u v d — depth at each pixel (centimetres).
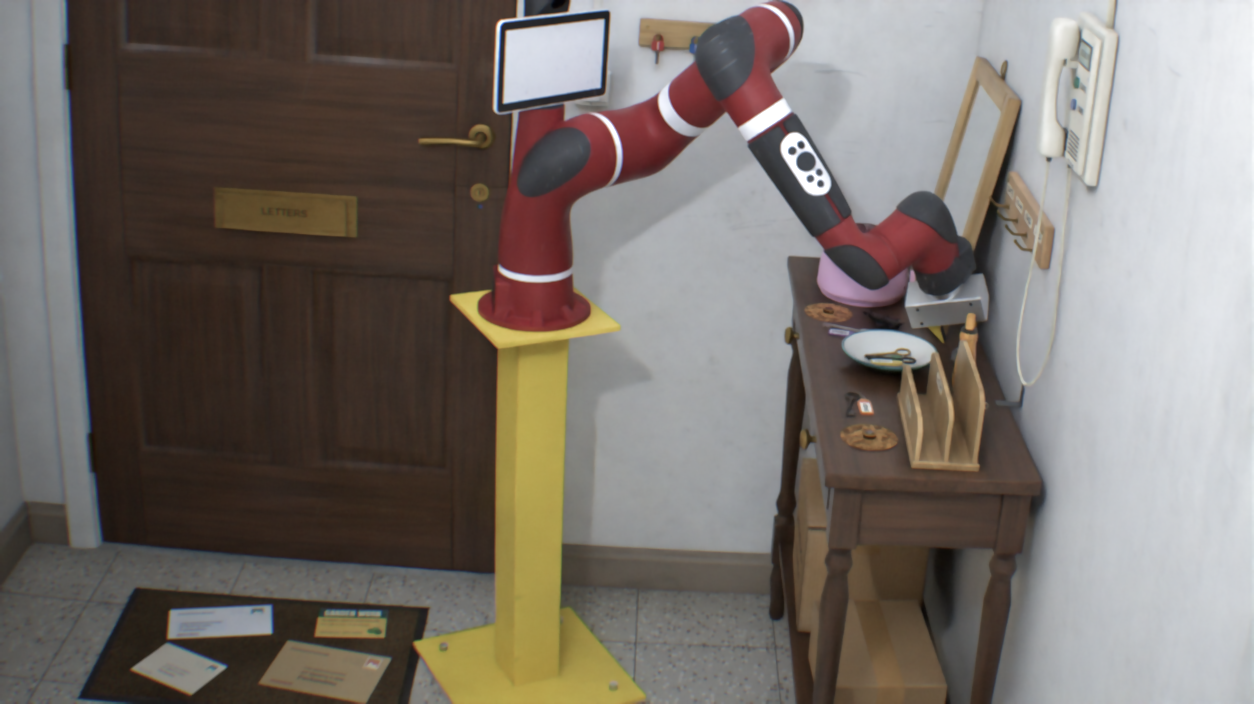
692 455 338.0
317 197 312.1
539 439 288.0
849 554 237.6
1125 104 212.0
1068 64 227.8
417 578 337.9
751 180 320.6
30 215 306.5
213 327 318.8
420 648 309.8
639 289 325.3
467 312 280.7
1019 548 239.0
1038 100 262.3
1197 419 175.3
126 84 301.0
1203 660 166.4
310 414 326.5
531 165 266.9
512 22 259.8
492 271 321.0
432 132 310.9
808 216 246.9
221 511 331.3
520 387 282.4
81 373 317.7
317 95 306.1
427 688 299.5
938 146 322.6
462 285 321.2
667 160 281.2
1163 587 181.8
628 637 326.2
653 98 278.2
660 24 307.4
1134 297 202.3
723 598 345.5
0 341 310.6
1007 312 275.0
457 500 336.0
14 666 283.4
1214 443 169.3
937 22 314.7
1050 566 233.5
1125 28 214.1
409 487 333.9
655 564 343.6
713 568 345.4
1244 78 167.8
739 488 341.6
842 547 235.7
